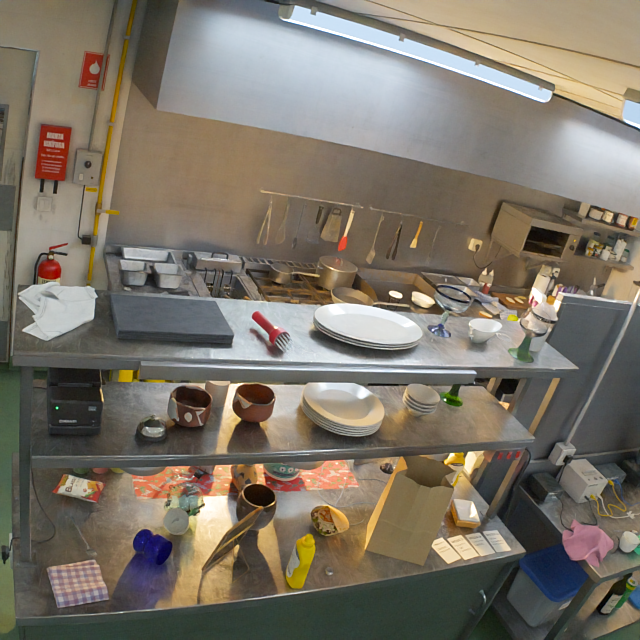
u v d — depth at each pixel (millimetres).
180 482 2129
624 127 3575
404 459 2054
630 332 2491
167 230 3882
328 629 2072
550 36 1104
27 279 3677
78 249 3717
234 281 3980
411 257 4705
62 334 1417
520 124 3281
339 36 2685
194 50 2488
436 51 2242
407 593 2142
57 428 1527
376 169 4226
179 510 1895
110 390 1786
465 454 2570
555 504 2582
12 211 3492
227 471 2252
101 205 3586
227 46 2530
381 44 2166
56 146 3322
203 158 3742
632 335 2507
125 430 1642
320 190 4148
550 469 2708
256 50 2584
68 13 3032
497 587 2348
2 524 2771
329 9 2025
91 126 3391
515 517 2720
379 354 1774
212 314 1663
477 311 4581
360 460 2491
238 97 2661
